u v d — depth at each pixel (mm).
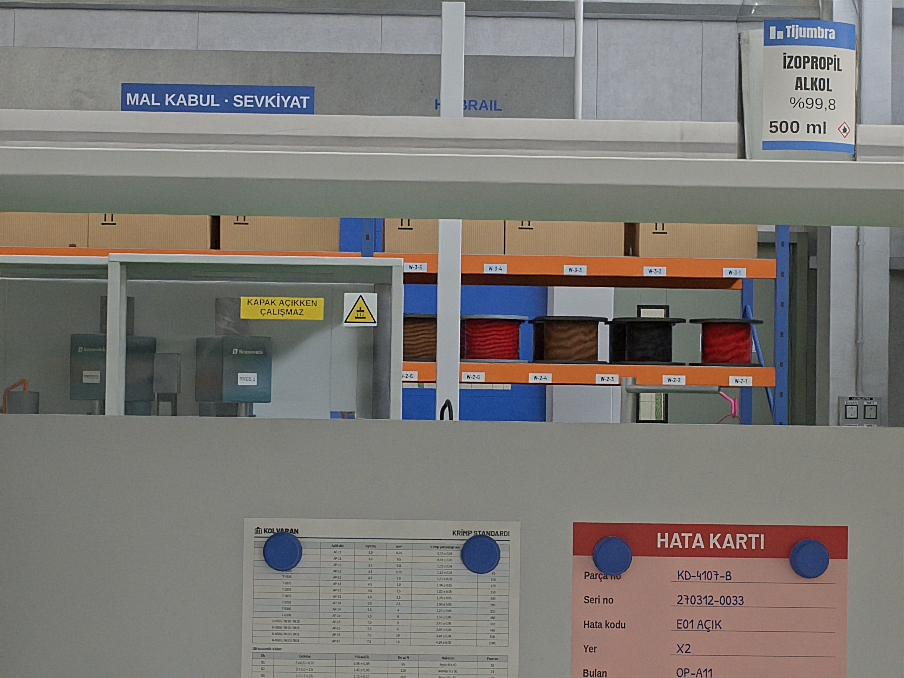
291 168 1367
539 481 1659
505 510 1658
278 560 1637
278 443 1656
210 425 1655
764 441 1663
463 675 1653
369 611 1653
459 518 1657
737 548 1661
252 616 1651
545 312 11479
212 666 1650
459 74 5772
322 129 1649
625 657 1656
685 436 1662
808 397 11596
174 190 1449
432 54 11335
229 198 1502
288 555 1638
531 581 1657
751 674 1658
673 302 11616
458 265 5757
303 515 1655
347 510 1655
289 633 1652
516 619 1655
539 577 1657
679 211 1550
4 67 11287
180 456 1654
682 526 1660
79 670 1648
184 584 1651
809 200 1451
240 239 7294
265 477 1655
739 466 1663
